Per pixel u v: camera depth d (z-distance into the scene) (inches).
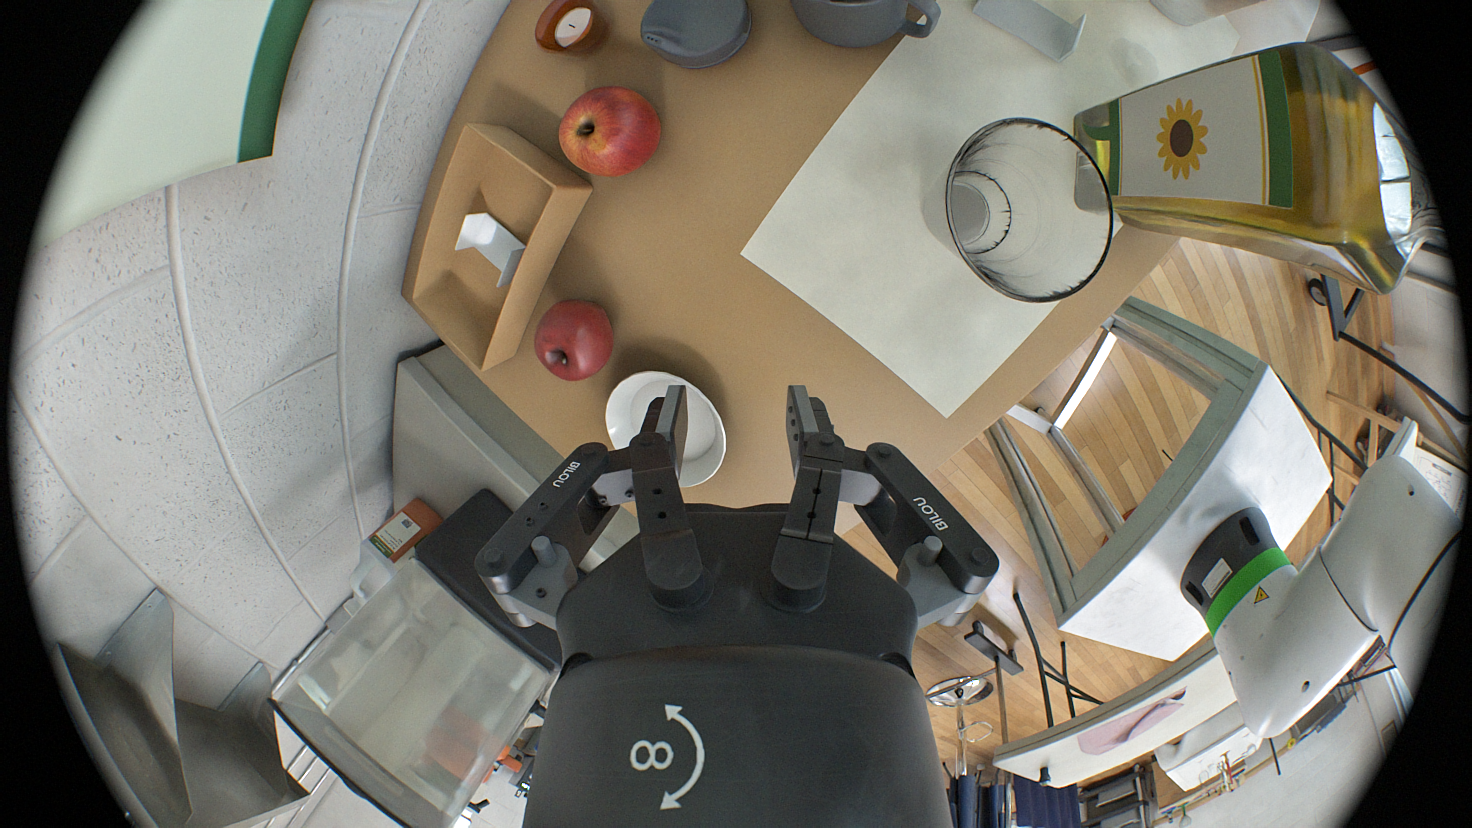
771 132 9.65
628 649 2.94
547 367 12.46
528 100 10.50
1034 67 6.52
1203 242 25.89
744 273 11.79
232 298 6.75
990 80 7.20
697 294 12.47
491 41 9.44
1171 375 34.61
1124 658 56.66
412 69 7.96
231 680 10.46
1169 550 11.29
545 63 9.72
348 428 18.06
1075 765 32.60
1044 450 45.14
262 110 3.60
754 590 3.47
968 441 12.16
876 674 2.03
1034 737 32.96
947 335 10.92
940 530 3.94
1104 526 25.25
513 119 10.94
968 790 36.22
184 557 6.67
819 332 12.00
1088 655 58.71
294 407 12.80
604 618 3.17
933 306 10.68
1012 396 11.07
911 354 11.49
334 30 4.13
